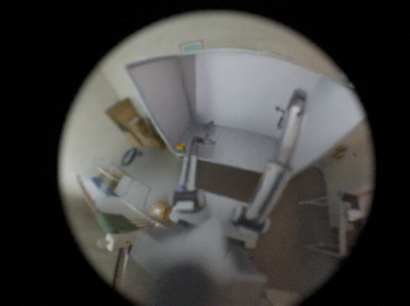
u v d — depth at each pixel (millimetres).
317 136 456
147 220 1176
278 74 456
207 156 923
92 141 1010
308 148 556
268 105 736
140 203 1431
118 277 394
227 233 461
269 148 968
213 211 526
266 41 402
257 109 818
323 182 1510
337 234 870
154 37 413
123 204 1273
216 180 1657
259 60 415
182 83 713
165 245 197
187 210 367
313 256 814
